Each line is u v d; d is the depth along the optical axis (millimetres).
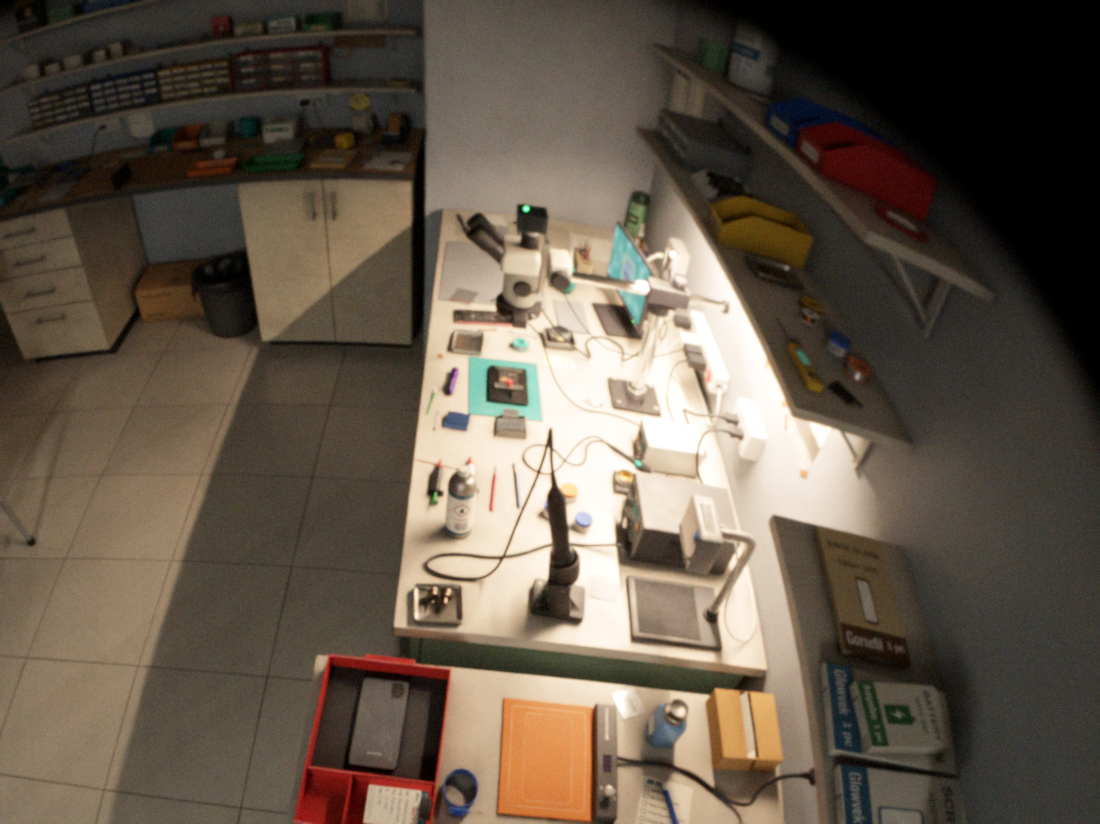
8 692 2161
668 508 1245
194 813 1969
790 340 769
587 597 1288
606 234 1941
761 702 1129
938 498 662
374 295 2492
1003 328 455
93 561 2364
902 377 701
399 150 2064
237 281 2599
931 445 661
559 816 1111
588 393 1539
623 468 1429
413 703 1205
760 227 854
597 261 1844
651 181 1770
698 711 1182
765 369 1173
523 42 1376
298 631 2201
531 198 1951
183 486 2491
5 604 2312
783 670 1150
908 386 691
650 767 1143
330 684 1226
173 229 2782
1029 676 502
